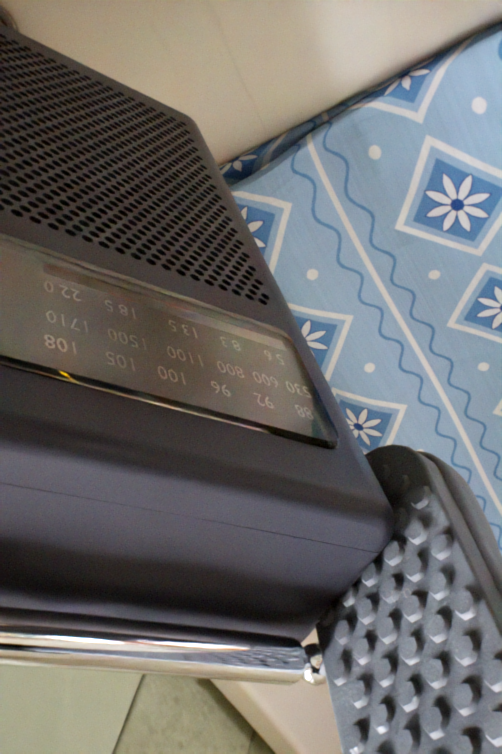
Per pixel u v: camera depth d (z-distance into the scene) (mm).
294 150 265
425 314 297
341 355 303
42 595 89
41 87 146
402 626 94
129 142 149
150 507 84
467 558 92
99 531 85
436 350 306
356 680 95
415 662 90
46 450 76
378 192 270
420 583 95
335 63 254
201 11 255
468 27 238
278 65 260
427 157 259
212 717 417
